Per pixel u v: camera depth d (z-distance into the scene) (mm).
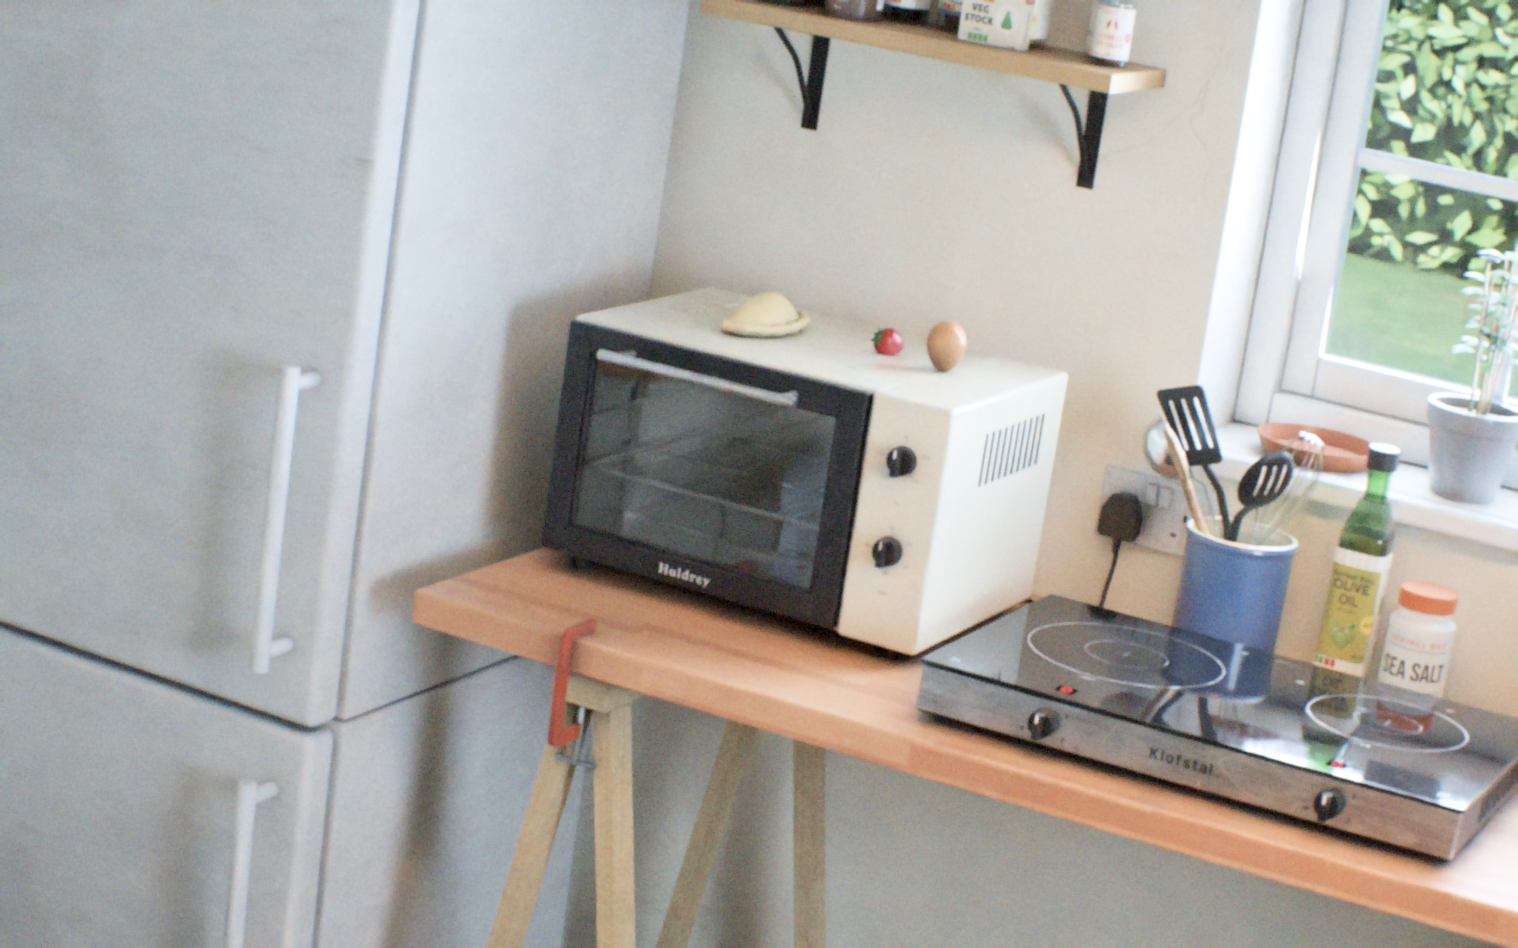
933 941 3868
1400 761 3032
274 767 3412
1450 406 3568
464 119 3368
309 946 3478
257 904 3454
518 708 3798
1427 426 3673
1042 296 3674
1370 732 3114
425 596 3346
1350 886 2918
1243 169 3576
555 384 3692
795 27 3567
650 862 4038
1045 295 3672
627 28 3643
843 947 3928
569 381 3451
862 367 3399
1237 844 2965
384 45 3208
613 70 3637
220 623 3416
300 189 3281
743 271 3848
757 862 3966
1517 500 3557
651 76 3723
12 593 3551
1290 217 3687
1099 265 3636
